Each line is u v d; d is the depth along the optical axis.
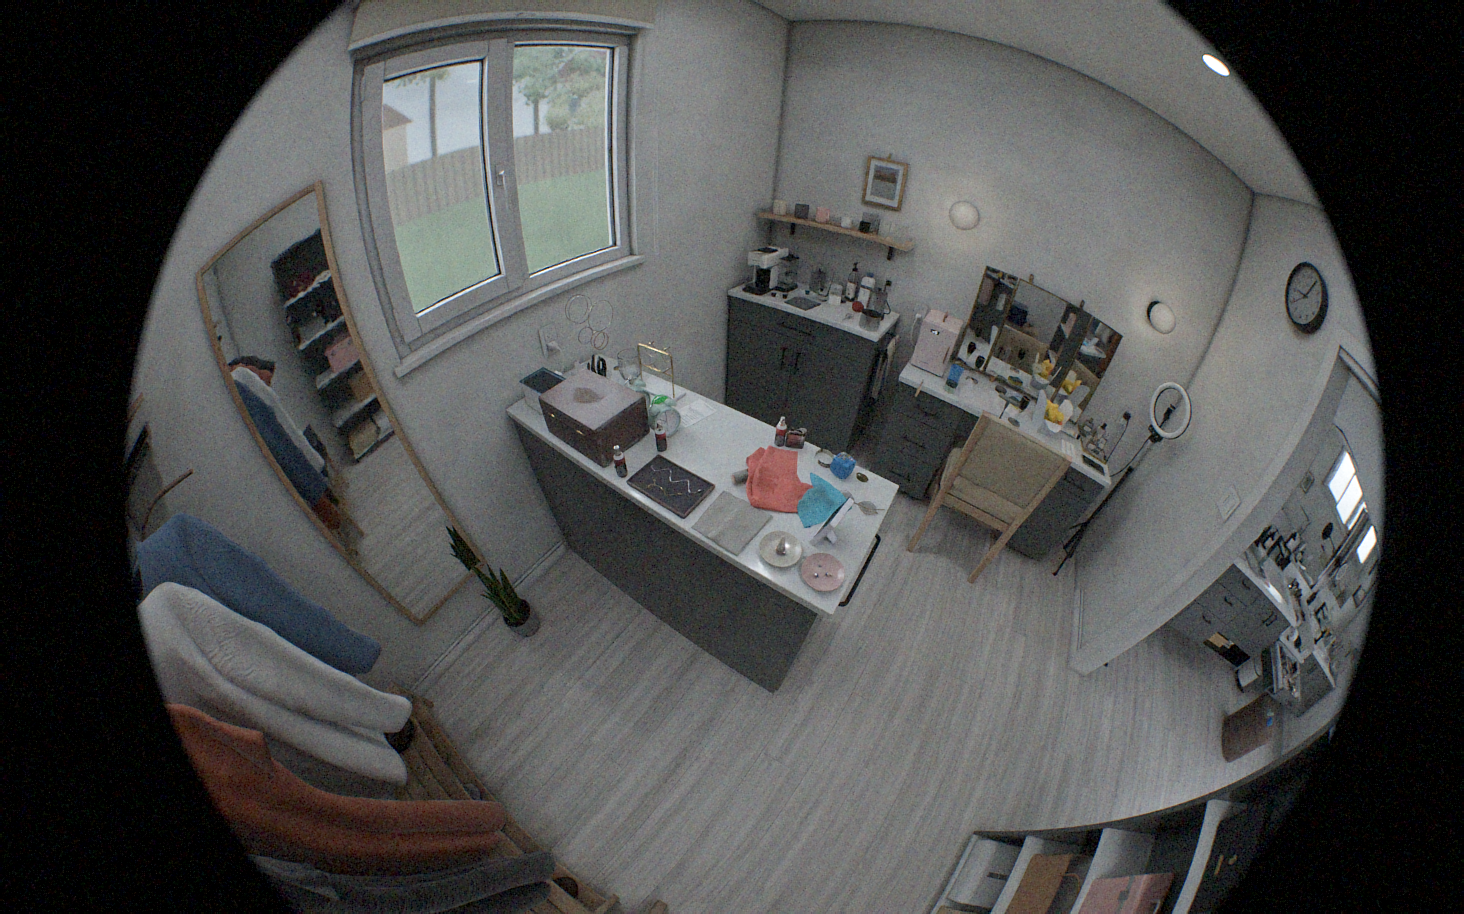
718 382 2.414
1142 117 0.498
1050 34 0.406
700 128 1.216
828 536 0.906
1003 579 1.863
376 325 0.651
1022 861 0.600
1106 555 1.589
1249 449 0.594
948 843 0.953
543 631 1.517
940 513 2.177
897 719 1.364
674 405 1.090
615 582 1.683
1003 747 1.228
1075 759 1.109
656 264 1.495
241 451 0.341
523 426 1.208
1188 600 0.852
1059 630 1.625
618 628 1.580
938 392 1.687
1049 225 1.216
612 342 1.515
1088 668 1.372
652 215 1.323
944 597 1.784
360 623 0.838
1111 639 1.206
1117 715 1.216
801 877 0.902
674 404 1.089
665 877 0.871
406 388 0.821
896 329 2.054
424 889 0.184
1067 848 0.580
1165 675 1.301
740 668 1.436
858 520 0.968
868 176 1.552
